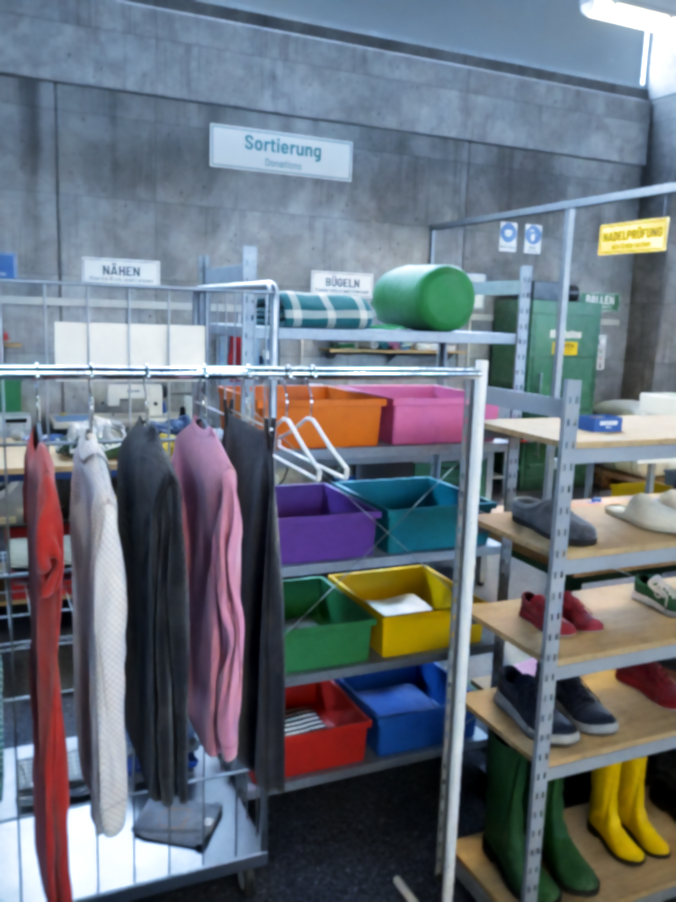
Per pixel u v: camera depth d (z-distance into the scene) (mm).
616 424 1973
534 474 7736
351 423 2445
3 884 2017
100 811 1381
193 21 6339
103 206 6328
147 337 1833
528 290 2591
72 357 1773
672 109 8091
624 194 5275
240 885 2242
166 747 1402
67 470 3737
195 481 1708
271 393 1961
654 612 2200
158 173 6457
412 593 3158
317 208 7059
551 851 2199
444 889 2033
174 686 1384
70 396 6467
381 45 7080
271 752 1500
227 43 6474
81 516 1567
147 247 6519
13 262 6123
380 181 7261
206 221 6679
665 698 2186
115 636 1323
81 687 1638
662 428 2068
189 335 1872
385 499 3037
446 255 7669
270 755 1499
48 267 6238
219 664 1500
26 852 2137
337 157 7050
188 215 6611
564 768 1933
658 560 1946
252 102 6636
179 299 6696
